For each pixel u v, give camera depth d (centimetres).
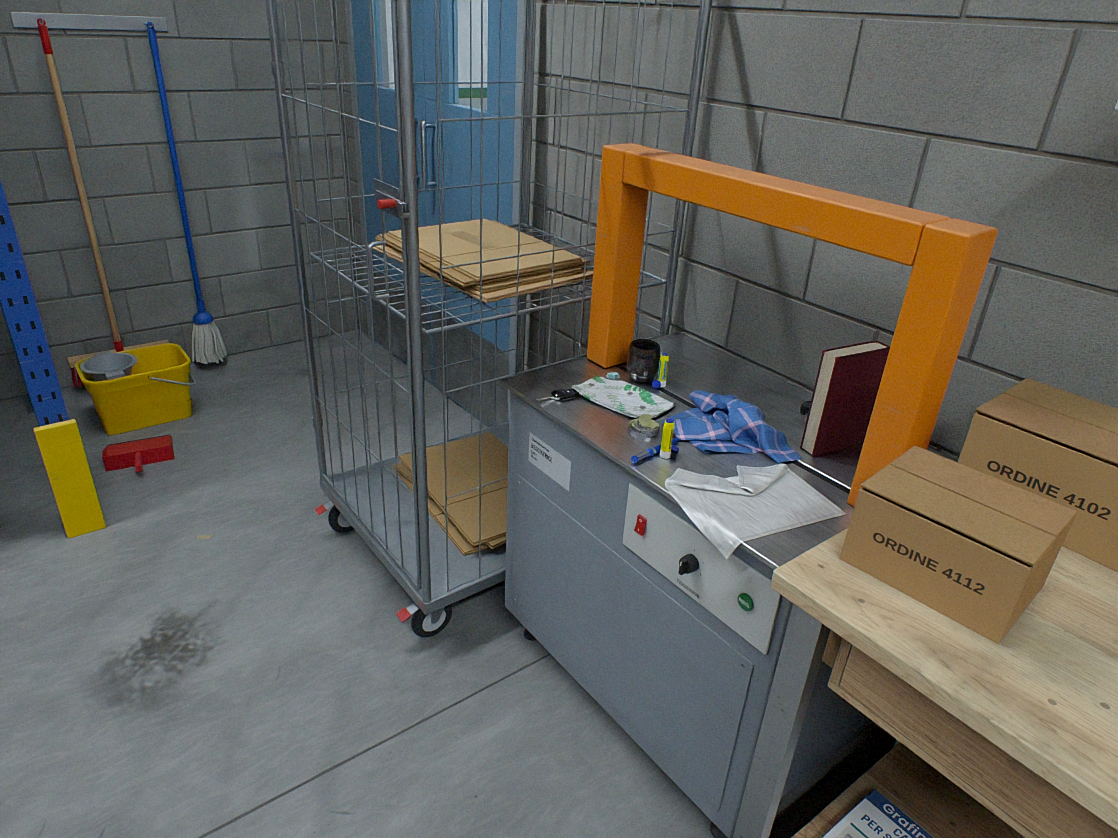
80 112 298.7
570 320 255.2
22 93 285.9
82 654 202.9
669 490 141.5
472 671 204.4
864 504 104.4
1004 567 92.7
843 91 158.7
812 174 169.4
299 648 208.5
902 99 149.4
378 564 241.2
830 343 176.5
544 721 191.2
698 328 208.8
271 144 346.1
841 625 99.5
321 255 195.5
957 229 113.8
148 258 334.4
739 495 141.3
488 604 227.5
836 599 102.2
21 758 174.9
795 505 139.3
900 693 101.7
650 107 202.7
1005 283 142.7
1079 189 129.5
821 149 166.1
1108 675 92.4
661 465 149.5
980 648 95.4
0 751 176.2
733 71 179.2
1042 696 89.0
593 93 213.6
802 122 168.1
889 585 105.2
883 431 130.7
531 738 186.6
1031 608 102.5
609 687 178.5
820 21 159.0
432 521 231.0
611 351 187.3
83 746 178.5
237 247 355.4
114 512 258.1
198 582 229.7
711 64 183.7
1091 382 135.4
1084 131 126.9
